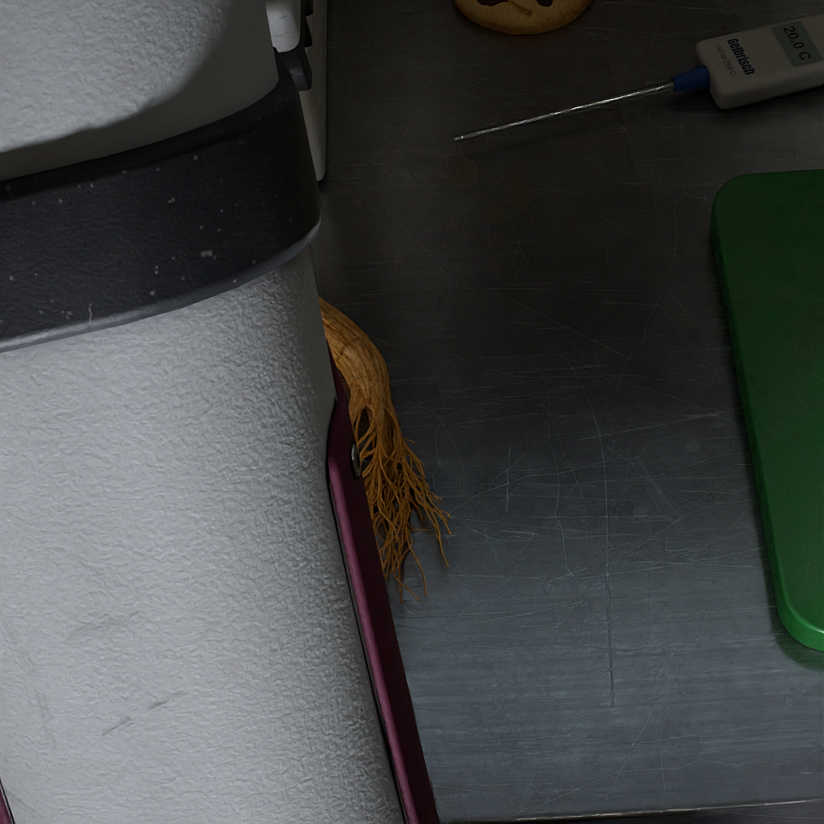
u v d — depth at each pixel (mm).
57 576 172
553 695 661
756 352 715
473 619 680
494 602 683
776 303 727
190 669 177
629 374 734
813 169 764
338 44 843
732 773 639
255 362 171
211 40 161
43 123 156
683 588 681
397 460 709
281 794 184
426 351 746
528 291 759
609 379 733
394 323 755
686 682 660
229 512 173
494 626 678
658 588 682
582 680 663
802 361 711
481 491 709
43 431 166
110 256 159
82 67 155
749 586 679
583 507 702
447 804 641
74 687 176
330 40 844
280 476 176
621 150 797
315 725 184
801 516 674
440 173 796
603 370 736
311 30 748
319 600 182
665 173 789
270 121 167
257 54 169
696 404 724
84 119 156
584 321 749
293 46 523
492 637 675
